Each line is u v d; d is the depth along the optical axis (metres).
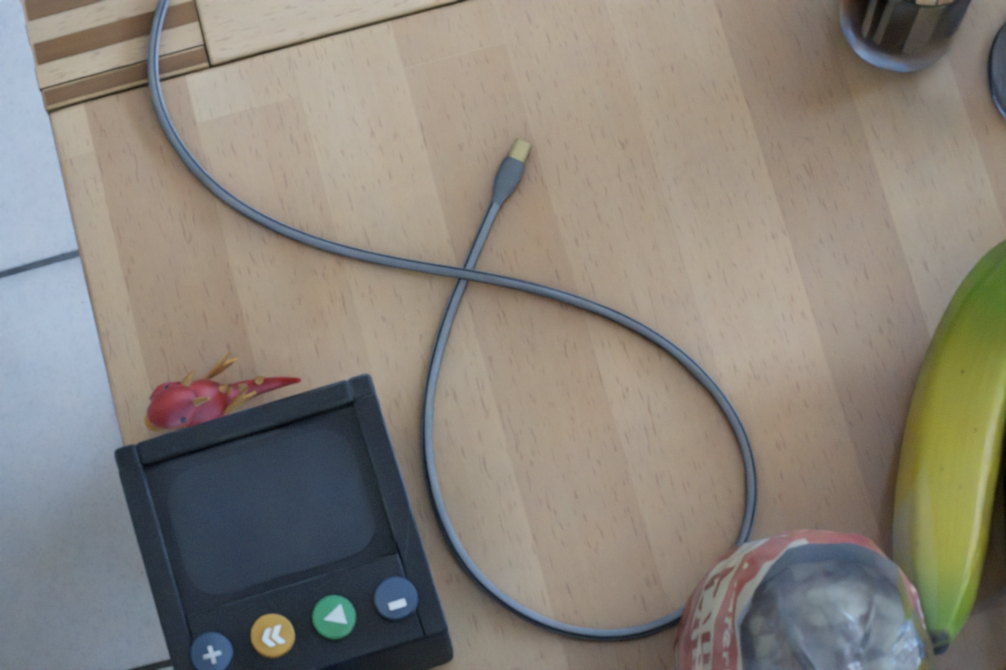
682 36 0.993
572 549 0.941
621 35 0.993
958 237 0.971
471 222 0.974
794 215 0.974
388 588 0.839
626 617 0.935
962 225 0.972
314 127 0.984
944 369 0.921
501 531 0.943
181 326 0.964
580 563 0.940
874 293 0.966
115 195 0.978
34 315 1.742
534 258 0.970
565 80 0.988
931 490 0.899
